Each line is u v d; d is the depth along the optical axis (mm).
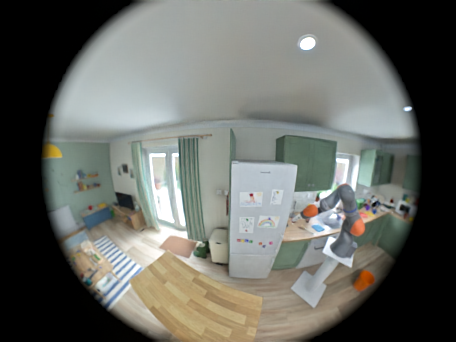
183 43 239
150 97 604
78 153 954
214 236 1282
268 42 242
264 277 948
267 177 777
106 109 527
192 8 100
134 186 1846
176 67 374
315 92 503
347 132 1082
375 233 708
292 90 556
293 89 542
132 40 136
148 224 1807
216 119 1308
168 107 842
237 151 1453
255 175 787
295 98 647
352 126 819
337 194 577
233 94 701
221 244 1192
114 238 1119
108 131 1133
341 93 401
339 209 1256
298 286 718
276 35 201
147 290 290
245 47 284
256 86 580
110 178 1938
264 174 778
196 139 1367
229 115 1162
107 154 1828
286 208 789
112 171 1961
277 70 402
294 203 1436
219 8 112
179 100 742
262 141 1391
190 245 1593
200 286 439
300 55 265
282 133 1338
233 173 807
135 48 178
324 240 851
